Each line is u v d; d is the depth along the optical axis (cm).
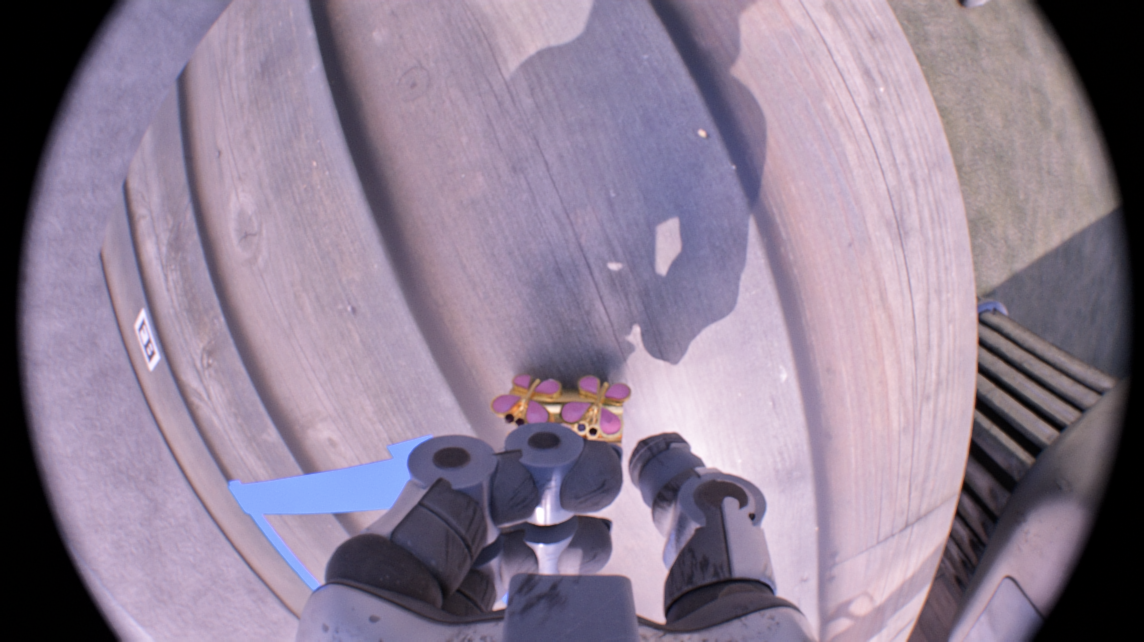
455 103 15.3
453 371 18.8
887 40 11.4
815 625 22.3
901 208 13.9
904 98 12.2
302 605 32.4
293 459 22.9
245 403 22.3
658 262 16.2
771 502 18.8
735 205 15.2
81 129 24.3
